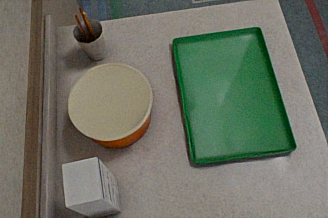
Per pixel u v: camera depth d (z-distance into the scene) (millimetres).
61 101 786
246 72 783
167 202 677
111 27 865
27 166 604
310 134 715
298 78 771
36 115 676
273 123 727
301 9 1951
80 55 835
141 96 678
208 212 664
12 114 586
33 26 733
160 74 799
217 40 824
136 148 727
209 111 748
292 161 694
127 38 847
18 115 610
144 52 827
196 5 2013
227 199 671
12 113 587
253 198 669
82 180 533
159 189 688
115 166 714
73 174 538
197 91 771
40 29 772
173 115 753
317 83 1752
